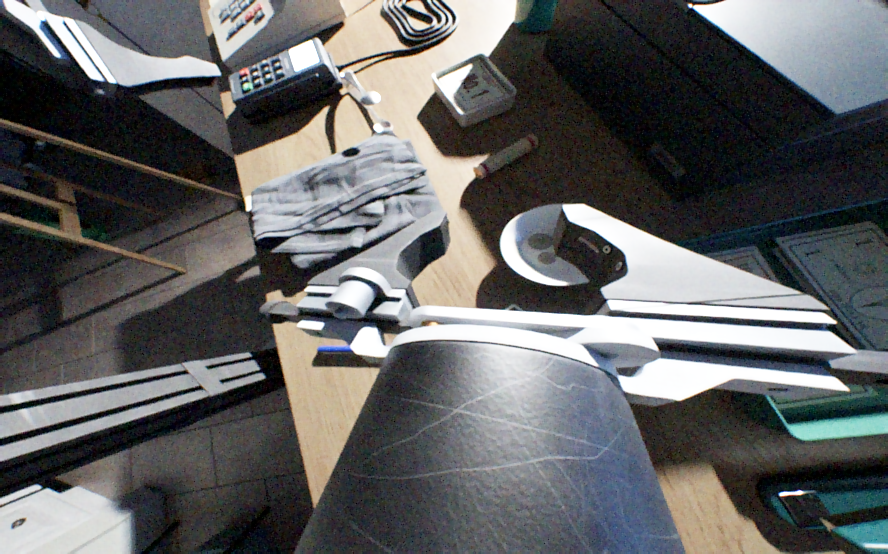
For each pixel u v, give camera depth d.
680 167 0.207
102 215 1.594
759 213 0.210
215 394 0.235
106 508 0.979
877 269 0.179
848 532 0.135
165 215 1.454
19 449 0.137
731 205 0.216
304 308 0.083
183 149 1.573
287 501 0.954
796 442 0.174
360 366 0.253
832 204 0.201
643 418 0.195
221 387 0.245
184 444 1.102
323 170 0.288
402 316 0.077
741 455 0.179
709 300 0.056
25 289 1.589
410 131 0.306
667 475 0.185
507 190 0.262
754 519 0.170
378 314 0.075
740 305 0.054
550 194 0.251
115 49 0.164
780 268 0.195
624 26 0.196
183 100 0.973
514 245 0.233
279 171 0.338
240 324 1.183
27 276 1.615
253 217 0.278
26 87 2.248
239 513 0.982
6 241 1.757
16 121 2.139
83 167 1.764
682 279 0.063
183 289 1.308
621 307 0.059
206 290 1.274
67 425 0.162
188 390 0.231
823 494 0.160
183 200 1.465
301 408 0.256
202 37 0.808
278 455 1.002
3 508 0.959
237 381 0.265
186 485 1.056
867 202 0.174
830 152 0.193
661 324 0.056
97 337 1.360
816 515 0.158
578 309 0.222
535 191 0.255
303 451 0.245
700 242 0.209
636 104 0.216
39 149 1.879
